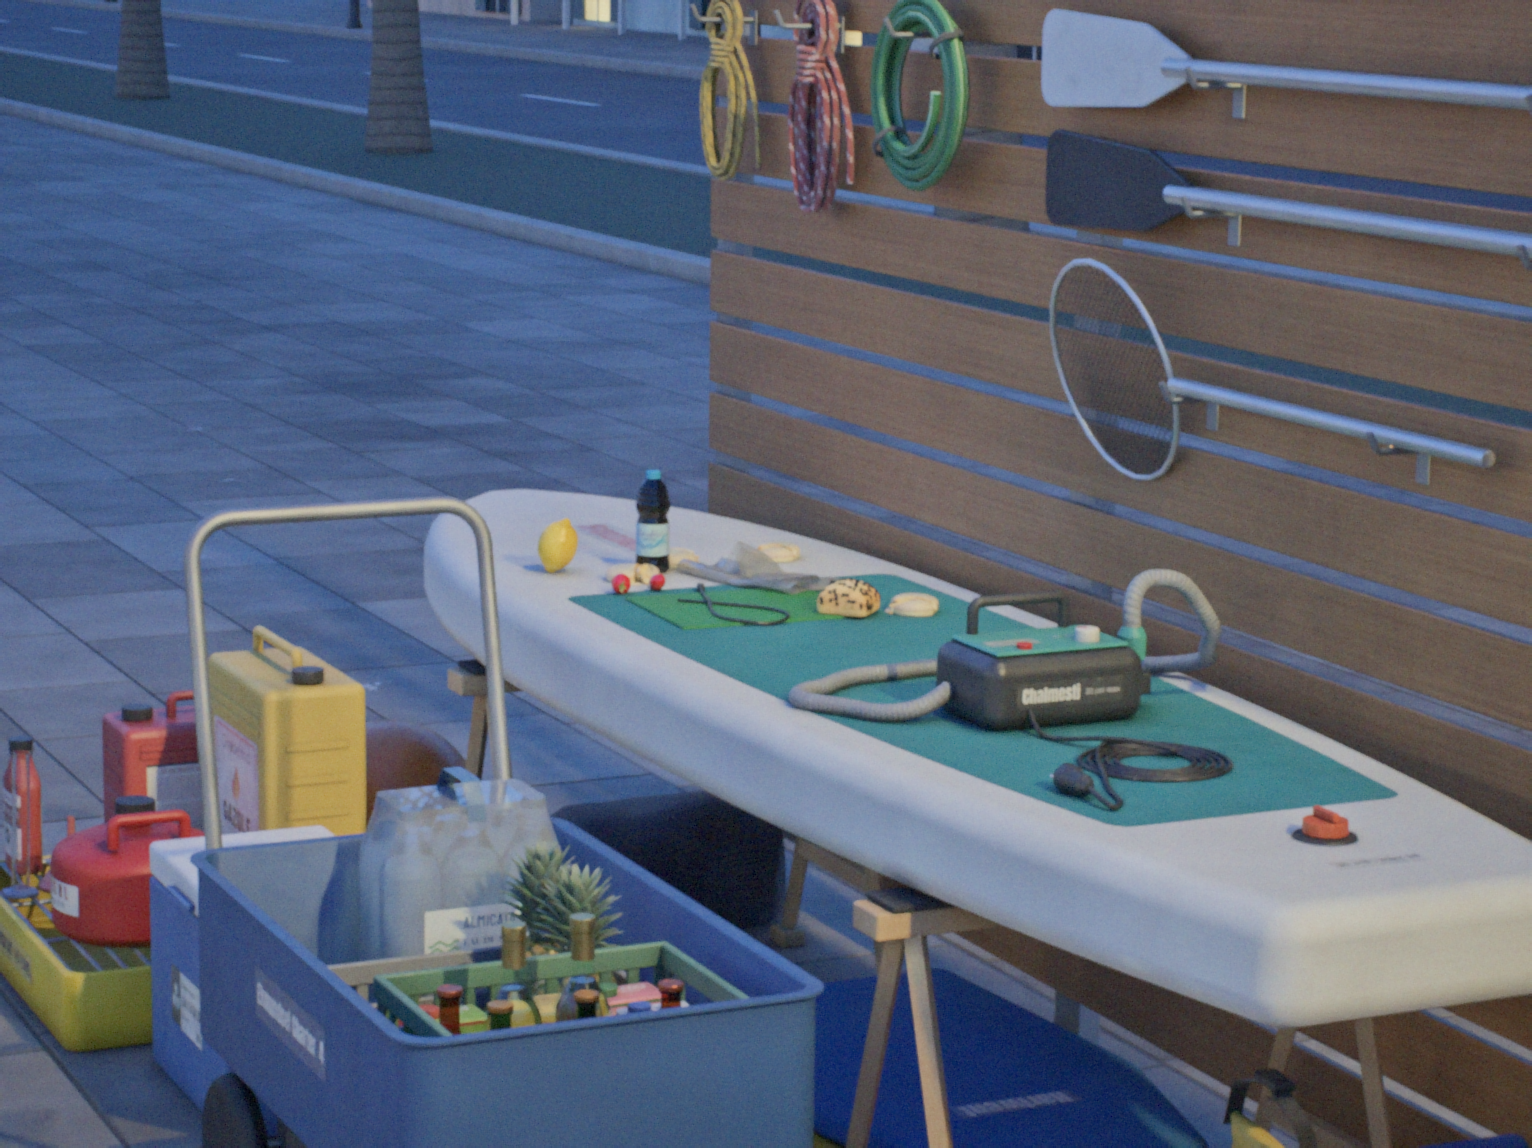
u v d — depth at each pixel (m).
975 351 5.759
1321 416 4.760
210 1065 5.307
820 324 6.281
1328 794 4.343
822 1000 5.652
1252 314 4.999
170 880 5.448
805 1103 4.350
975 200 5.725
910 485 6.002
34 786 6.191
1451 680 4.623
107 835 5.772
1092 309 5.406
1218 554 5.123
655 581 5.574
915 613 5.407
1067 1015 5.656
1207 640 4.881
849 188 6.139
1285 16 4.874
